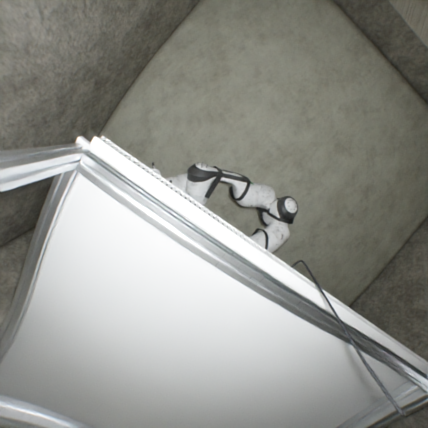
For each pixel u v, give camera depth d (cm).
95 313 65.5
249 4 159.3
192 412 81.4
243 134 192.5
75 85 112.9
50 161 36.7
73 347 71.2
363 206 208.0
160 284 61.7
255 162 198.8
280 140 193.2
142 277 61.2
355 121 185.8
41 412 82.0
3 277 120.5
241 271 56.6
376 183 201.3
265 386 75.1
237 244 55.3
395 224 212.9
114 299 63.6
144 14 117.5
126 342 68.7
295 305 59.6
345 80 175.6
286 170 200.2
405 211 208.7
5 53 69.1
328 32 163.9
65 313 66.4
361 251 221.5
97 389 78.6
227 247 57.5
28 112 92.7
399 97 177.1
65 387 79.1
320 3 157.6
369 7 145.0
